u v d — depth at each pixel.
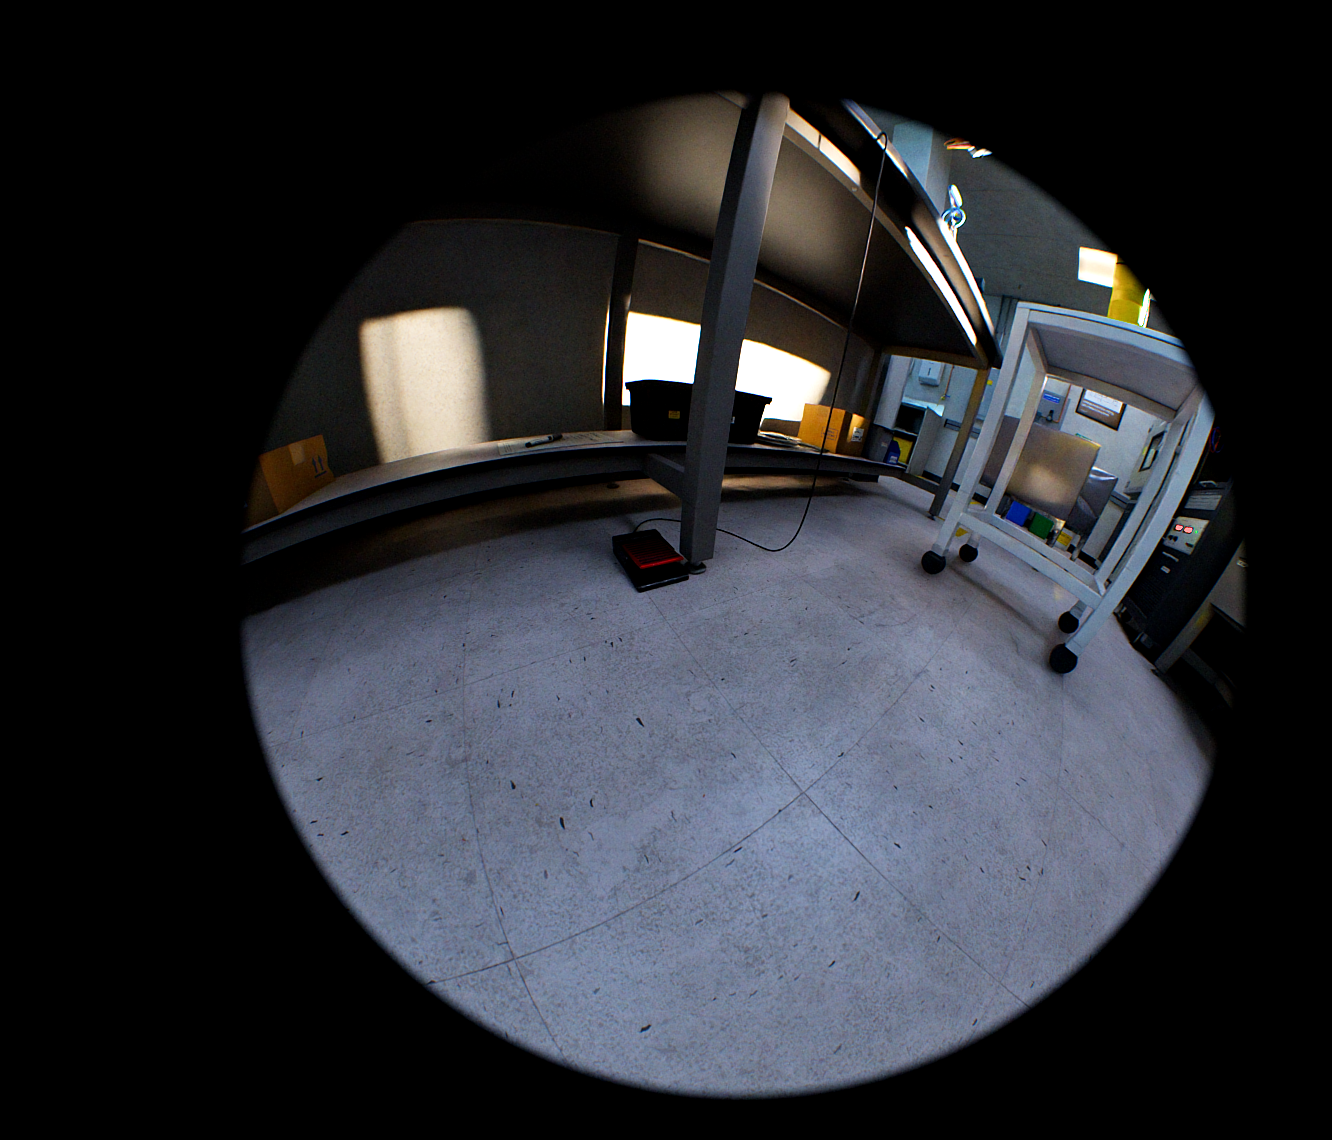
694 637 0.423
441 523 0.582
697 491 0.452
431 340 0.383
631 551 0.516
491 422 0.627
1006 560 1.111
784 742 0.307
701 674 0.370
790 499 1.096
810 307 0.895
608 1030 0.067
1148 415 1.114
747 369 1.032
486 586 0.424
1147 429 1.176
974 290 0.457
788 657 0.419
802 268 0.652
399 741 0.186
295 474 0.185
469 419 0.578
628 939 0.130
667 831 0.212
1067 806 0.221
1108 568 0.491
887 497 1.562
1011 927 0.122
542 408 0.703
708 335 0.323
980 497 3.035
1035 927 0.113
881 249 0.441
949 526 0.672
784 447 0.920
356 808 0.112
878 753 0.305
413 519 0.581
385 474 0.334
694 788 0.251
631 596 0.475
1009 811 0.232
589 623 0.407
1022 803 0.238
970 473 0.587
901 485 2.176
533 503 0.747
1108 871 0.127
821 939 0.145
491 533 0.574
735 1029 0.082
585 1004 0.080
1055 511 0.978
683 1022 0.083
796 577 0.610
